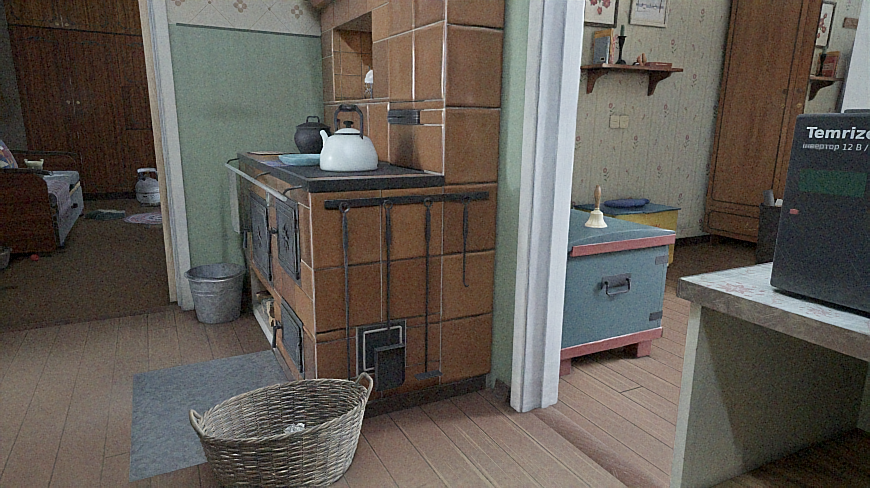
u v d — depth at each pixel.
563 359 2.046
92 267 3.527
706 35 4.049
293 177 1.679
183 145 2.617
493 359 1.975
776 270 0.638
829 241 0.587
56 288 3.099
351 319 1.694
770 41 3.802
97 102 6.036
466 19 1.669
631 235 2.072
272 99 2.757
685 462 0.735
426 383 1.872
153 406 1.855
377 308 1.728
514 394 1.850
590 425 1.770
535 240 1.715
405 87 1.934
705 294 0.663
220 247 2.785
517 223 1.769
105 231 4.609
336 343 1.688
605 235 2.011
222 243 2.786
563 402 1.910
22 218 3.672
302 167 1.955
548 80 1.616
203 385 1.999
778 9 3.741
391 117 1.931
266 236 2.154
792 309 0.589
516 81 1.708
